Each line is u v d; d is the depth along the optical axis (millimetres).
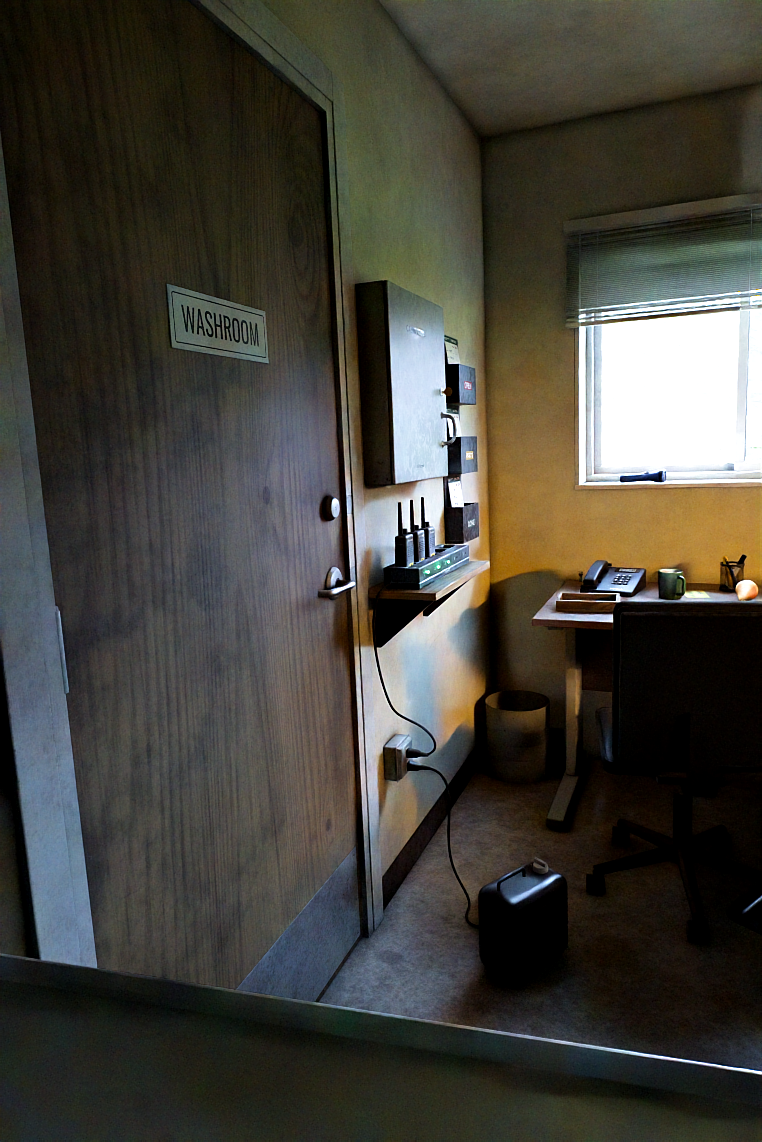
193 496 1278
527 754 2843
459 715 2767
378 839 2030
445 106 2468
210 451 1320
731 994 1742
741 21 2124
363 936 2000
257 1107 446
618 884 2189
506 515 3068
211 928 1354
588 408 3045
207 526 1317
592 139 2720
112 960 1122
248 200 1413
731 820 2524
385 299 1831
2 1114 449
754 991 1748
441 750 2577
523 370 2947
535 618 2365
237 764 1420
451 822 2591
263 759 1506
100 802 1092
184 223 1241
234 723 1408
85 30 1035
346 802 1874
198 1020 517
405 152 2148
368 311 1853
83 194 1038
